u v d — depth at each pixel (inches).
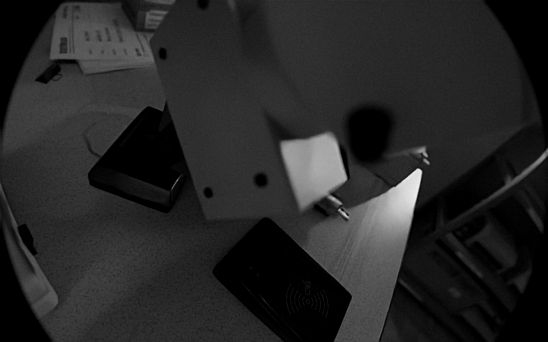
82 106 9.37
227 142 4.26
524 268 41.93
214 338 6.52
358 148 2.10
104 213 7.30
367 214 13.13
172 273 7.15
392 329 50.09
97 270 6.25
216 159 4.61
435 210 57.68
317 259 9.82
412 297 58.62
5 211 4.05
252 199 4.24
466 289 48.72
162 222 8.00
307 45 2.03
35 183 6.74
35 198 6.49
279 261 8.13
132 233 7.34
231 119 4.03
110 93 10.50
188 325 6.45
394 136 2.44
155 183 7.83
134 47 12.91
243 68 3.55
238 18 3.41
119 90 10.87
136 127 9.31
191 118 4.79
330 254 10.27
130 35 13.53
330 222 11.49
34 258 5.21
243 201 4.43
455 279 49.34
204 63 4.09
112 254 6.69
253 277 7.36
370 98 2.09
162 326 6.15
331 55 1.98
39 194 6.62
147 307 6.28
